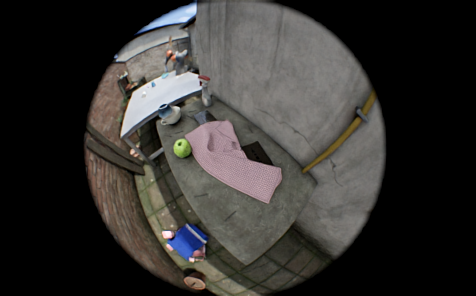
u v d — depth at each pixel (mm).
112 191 445
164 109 431
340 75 114
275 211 303
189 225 808
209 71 556
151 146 1419
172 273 301
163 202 969
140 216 687
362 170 147
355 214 165
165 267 325
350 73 82
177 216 904
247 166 365
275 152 442
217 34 294
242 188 348
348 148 189
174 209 946
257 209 309
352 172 190
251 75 361
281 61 230
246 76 383
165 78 1435
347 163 205
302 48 147
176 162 392
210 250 713
